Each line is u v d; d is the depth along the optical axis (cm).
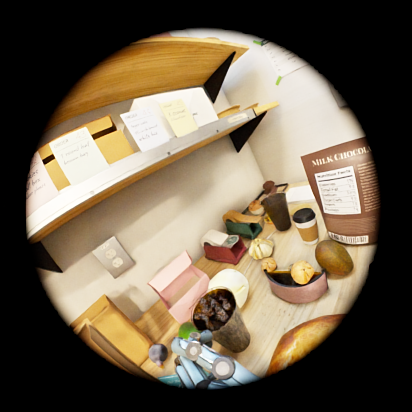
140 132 32.5
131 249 58.4
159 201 66.0
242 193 95.9
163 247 65.6
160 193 66.5
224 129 46.0
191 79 71.9
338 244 32.0
